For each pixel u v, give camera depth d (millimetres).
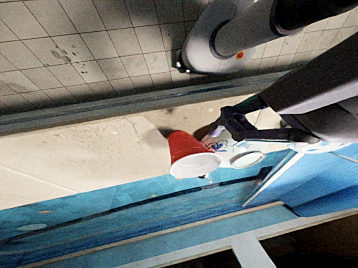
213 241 1673
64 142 200
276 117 262
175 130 230
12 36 565
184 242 1707
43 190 294
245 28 377
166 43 697
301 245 3768
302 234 3562
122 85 817
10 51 599
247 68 900
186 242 1704
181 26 655
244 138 80
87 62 690
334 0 225
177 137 199
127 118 190
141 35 650
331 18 766
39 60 644
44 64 660
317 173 1130
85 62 688
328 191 1196
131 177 331
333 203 1179
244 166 215
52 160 225
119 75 770
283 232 1657
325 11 240
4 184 249
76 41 619
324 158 823
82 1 530
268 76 664
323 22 774
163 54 733
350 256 2526
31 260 1606
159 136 233
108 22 592
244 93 217
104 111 356
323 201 1267
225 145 186
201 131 246
